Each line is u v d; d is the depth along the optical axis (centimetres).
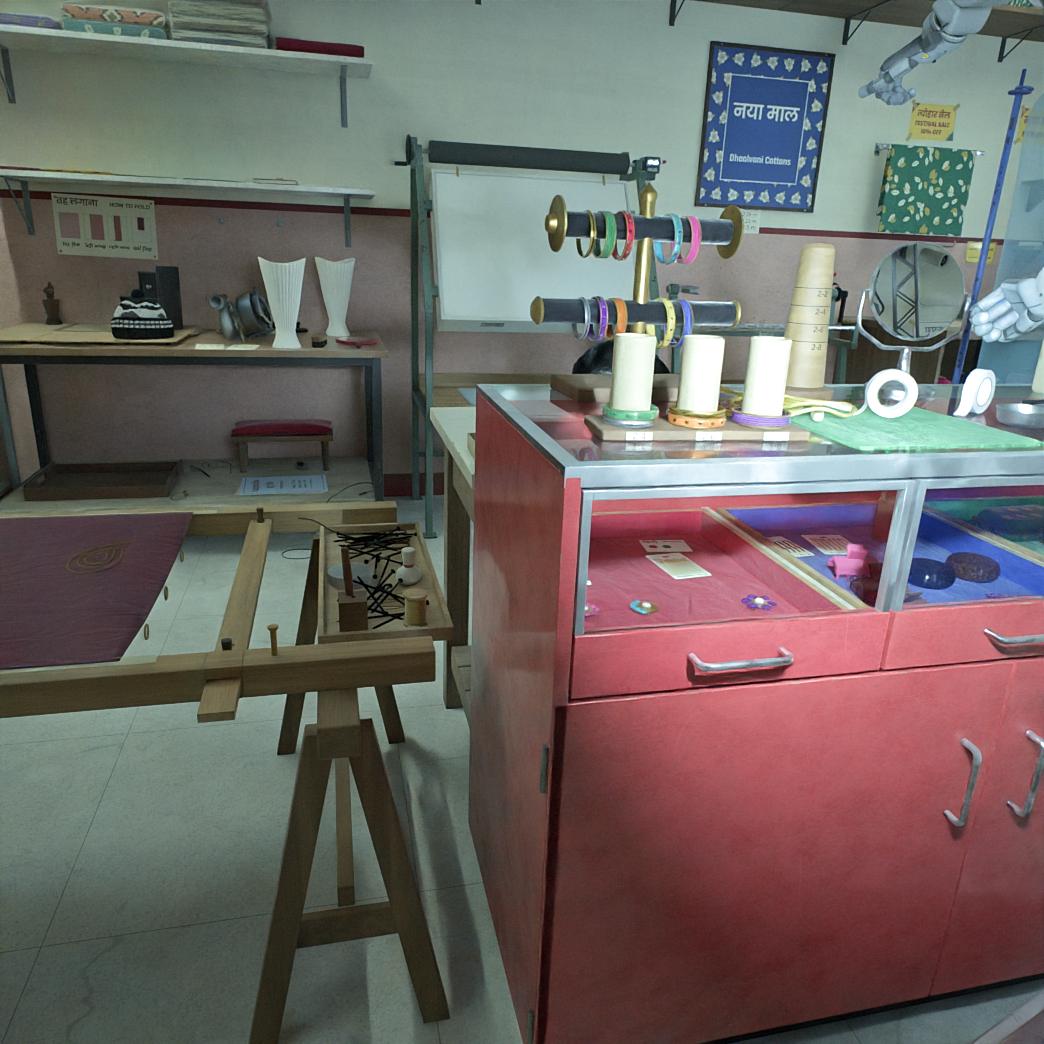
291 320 275.0
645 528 133.6
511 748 107.4
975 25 115.5
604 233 109.0
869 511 142.9
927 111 369.4
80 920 134.1
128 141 301.7
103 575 123.5
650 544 129.9
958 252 396.1
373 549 143.6
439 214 305.1
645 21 329.9
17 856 147.4
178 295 303.4
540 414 126.4
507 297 304.1
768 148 357.2
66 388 323.4
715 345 89.4
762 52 343.6
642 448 132.3
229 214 317.2
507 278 305.8
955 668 97.3
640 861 95.4
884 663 94.6
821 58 350.1
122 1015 118.0
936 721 99.4
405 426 360.1
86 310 316.2
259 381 339.6
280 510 154.0
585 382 114.4
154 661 97.1
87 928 132.6
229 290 325.8
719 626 87.4
